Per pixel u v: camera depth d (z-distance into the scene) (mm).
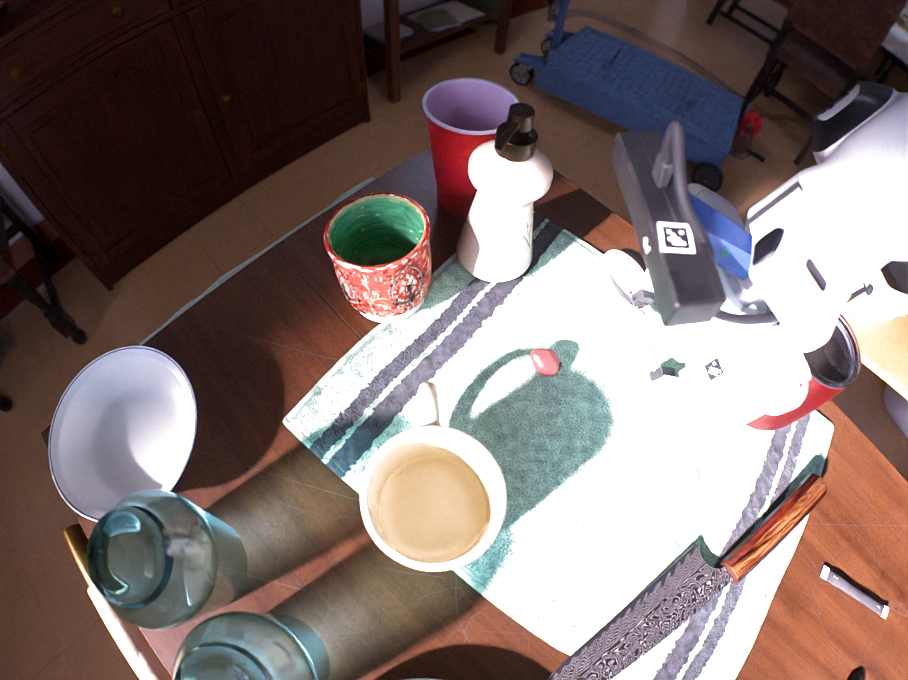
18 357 1164
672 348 381
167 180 1218
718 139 1528
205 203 1404
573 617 302
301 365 401
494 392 394
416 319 423
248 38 1094
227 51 1077
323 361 404
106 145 990
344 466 358
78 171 969
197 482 346
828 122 245
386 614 311
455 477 351
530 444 375
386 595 318
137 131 1037
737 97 1697
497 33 1903
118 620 331
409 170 518
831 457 379
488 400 391
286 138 1461
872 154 194
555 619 303
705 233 223
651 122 1576
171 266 1348
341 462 360
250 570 318
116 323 1243
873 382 1280
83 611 860
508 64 1952
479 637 306
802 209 238
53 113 818
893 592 310
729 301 305
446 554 322
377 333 415
